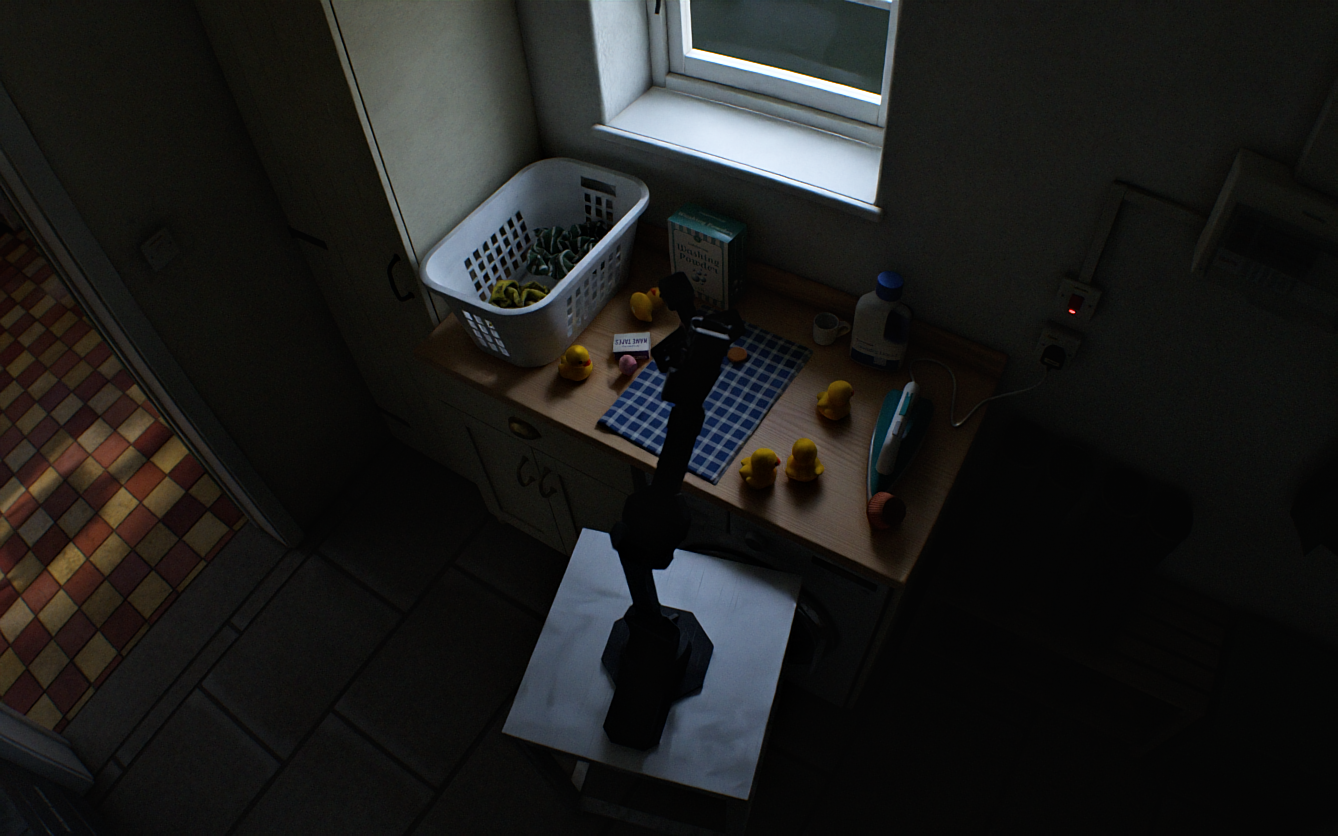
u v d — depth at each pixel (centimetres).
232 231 202.4
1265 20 98.8
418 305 203.4
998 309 171.7
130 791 216.1
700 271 197.9
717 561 169.5
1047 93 130.4
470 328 190.2
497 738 227.2
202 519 281.0
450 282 192.4
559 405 186.7
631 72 196.6
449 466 278.5
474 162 194.2
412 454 294.1
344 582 262.2
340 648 247.1
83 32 143.0
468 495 281.5
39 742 203.3
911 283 180.8
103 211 166.2
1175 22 108.0
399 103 165.0
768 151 185.1
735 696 151.0
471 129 188.1
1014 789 206.4
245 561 268.9
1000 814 202.5
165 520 281.5
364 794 217.1
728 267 191.0
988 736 217.0
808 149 185.0
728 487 170.2
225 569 267.1
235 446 230.5
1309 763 158.2
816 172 179.0
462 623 251.2
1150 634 188.9
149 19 155.3
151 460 300.6
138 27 153.9
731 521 177.4
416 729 229.7
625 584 167.5
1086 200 140.8
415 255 190.4
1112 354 161.7
